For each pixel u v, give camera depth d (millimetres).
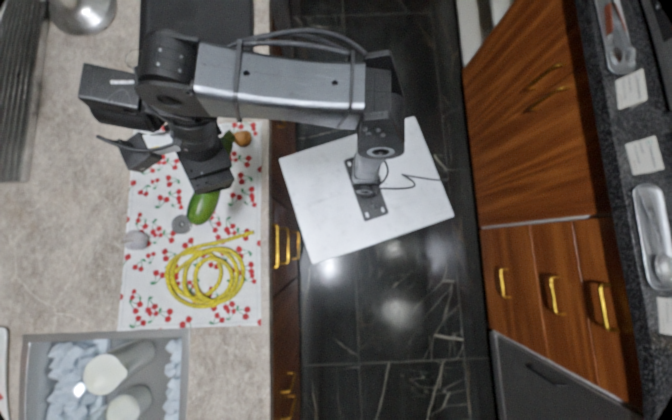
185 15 808
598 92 790
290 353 1155
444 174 1663
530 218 1115
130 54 794
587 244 870
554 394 1028
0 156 747
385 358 1516
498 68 1291
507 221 1264
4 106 750
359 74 260
